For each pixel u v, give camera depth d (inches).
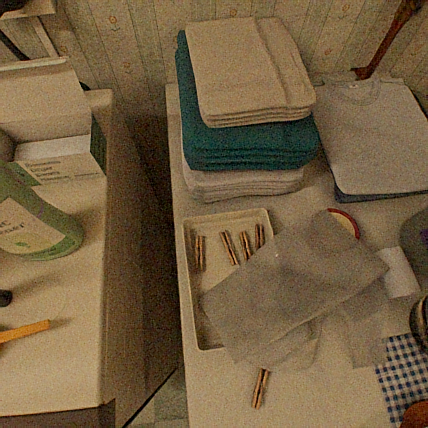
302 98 15.58
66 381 13.90
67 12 20.23
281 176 19.50
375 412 15.98
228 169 18.69
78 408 13.48
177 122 25.18
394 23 22.07
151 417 44.15
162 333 33.74
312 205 21.72
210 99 15.30
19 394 13.62
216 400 16.25
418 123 23.10
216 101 15.19
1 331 14.85
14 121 17.36
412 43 26.03
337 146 21.82
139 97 28.59
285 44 17.54
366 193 20.20
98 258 16.62
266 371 16.52
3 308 15.36
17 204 11.27
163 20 21.70
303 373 16.86
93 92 22.44
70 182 18.84
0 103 16.29
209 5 21.06
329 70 28.13
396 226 21.01
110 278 17.41
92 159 17.02
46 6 18.53
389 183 20.63
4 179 10.35
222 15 21.88
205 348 16.73
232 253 19.49
